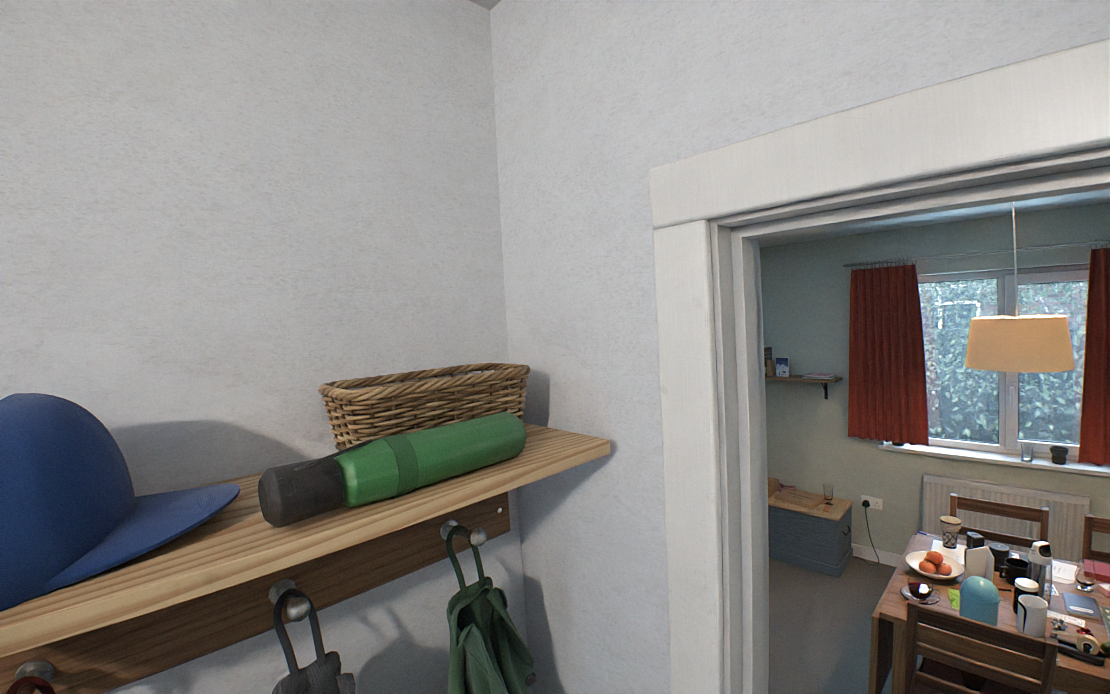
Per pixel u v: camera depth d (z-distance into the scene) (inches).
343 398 17.56
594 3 21.87
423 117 24.84
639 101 20.44
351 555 21.23
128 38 16.12
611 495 23.27
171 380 17.29
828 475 141.36
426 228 24.96
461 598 22.63
